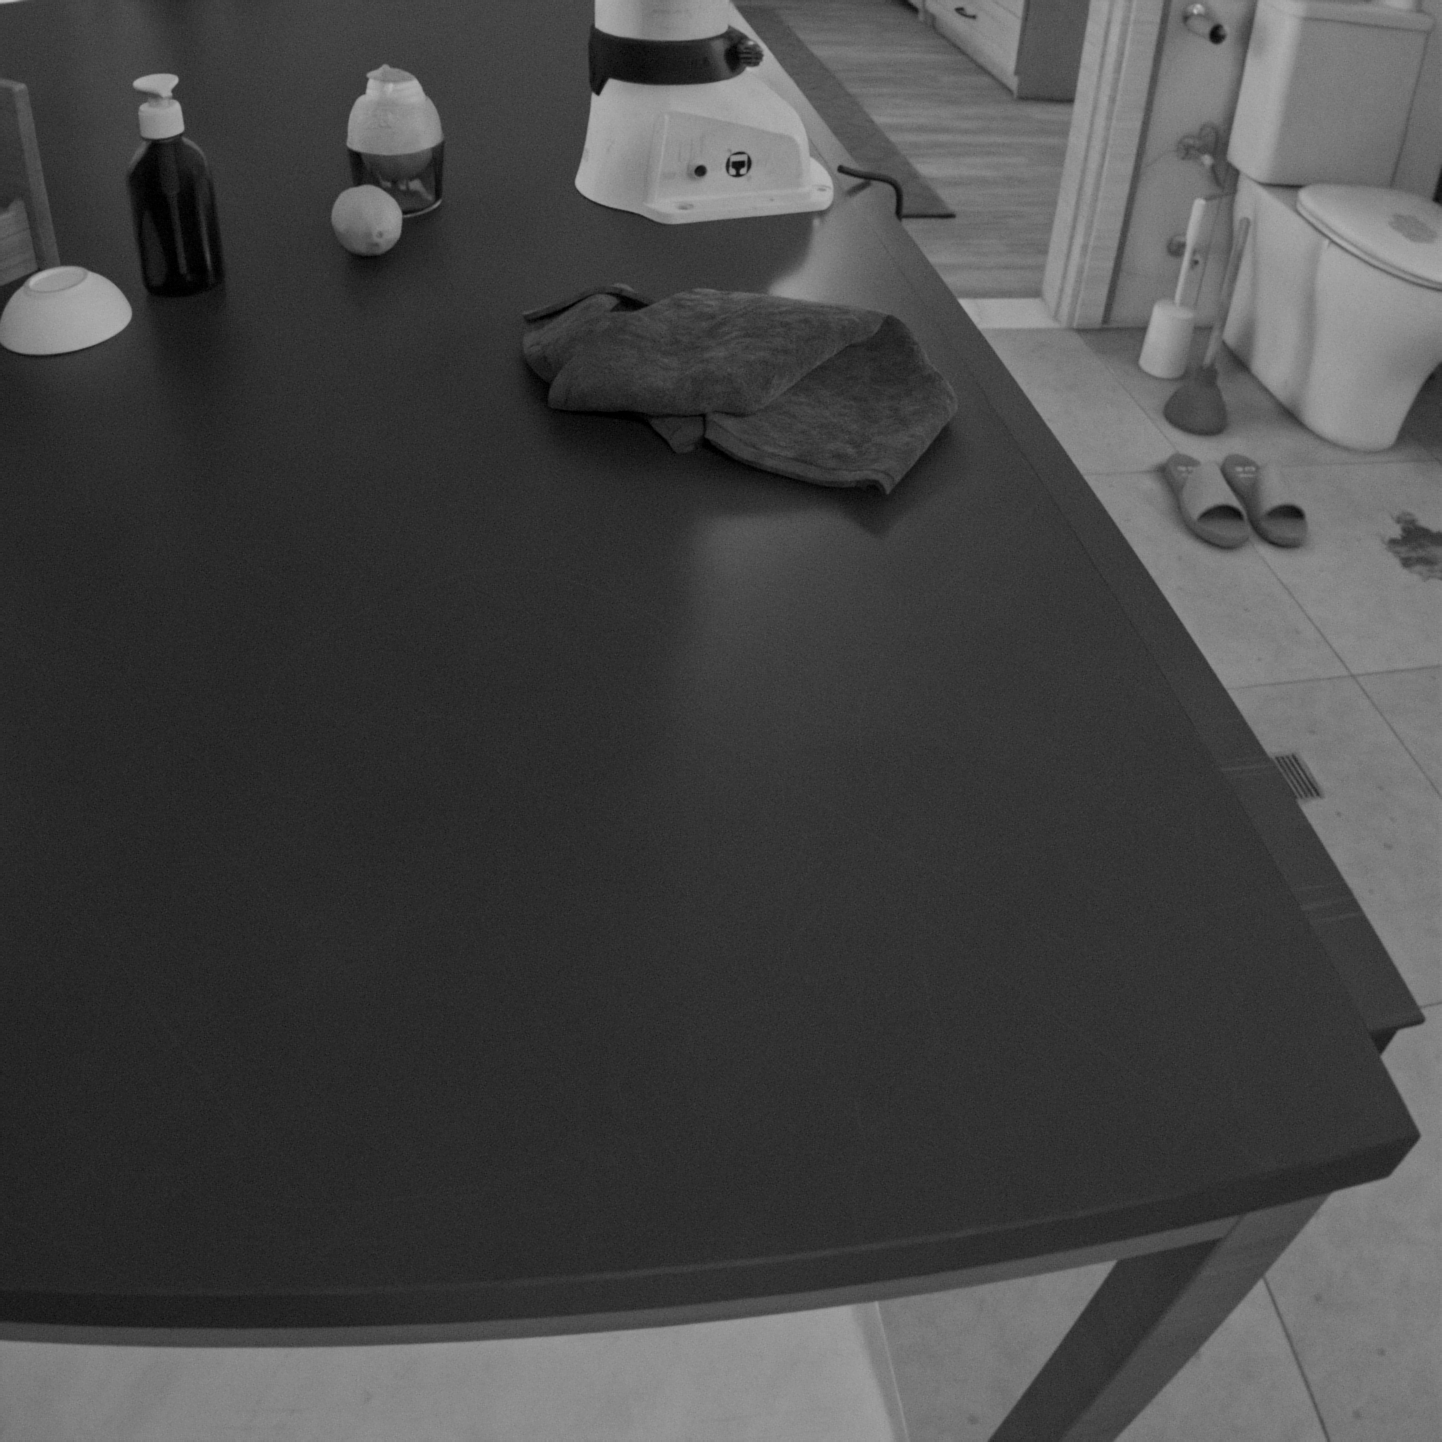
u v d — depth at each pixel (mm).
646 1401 905
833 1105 438
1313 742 1819
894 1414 891
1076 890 514
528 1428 886
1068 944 492
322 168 1179
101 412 818
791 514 730
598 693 610
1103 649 637
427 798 555
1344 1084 433
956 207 3493
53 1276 376
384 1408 895
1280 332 2613
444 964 486
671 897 514
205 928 496
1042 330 2892
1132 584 685
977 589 676
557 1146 425
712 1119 434
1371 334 2308
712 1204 408
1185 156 2678
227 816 544
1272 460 2460
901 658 632
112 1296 376
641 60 1025
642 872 524
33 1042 449
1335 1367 1084
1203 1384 1088
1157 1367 550
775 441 772
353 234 979
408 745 581
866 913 507
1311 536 2249
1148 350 2722
